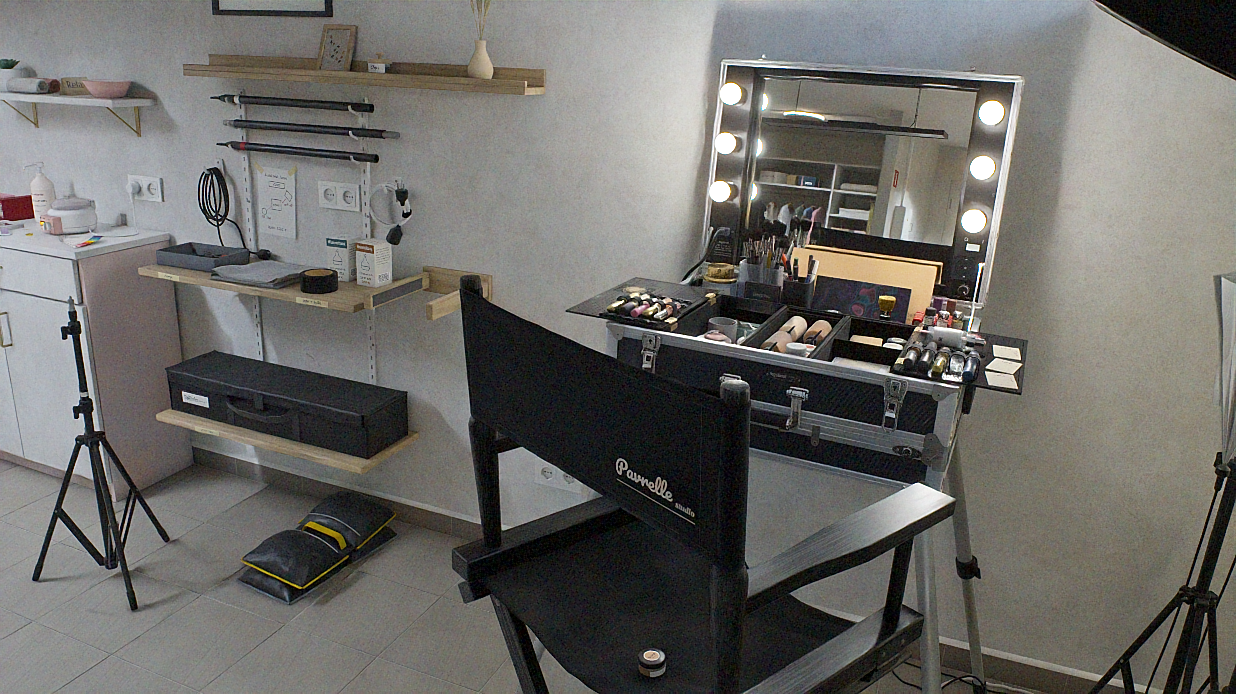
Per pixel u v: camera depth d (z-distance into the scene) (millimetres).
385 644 2307
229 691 2103
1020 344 1665
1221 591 1839
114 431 2879
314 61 2553
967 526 1999
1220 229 1820
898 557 1208
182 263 2658
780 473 2357
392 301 2692
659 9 2148
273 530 2816
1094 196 1897
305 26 2547
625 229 2338
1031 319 2014
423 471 2827
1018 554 2170
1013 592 2201
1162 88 1793
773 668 1212
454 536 2840
